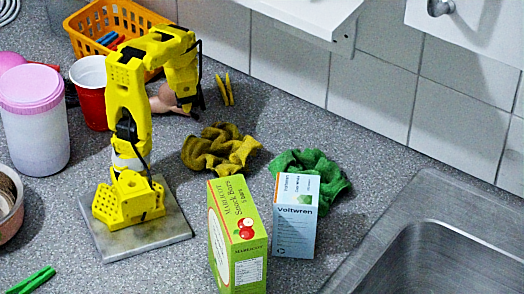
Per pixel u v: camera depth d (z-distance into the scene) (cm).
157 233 165.5
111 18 199.4
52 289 159.4
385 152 180.6
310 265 163.3
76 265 162.6
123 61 155.8
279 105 188.2
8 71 168.5
